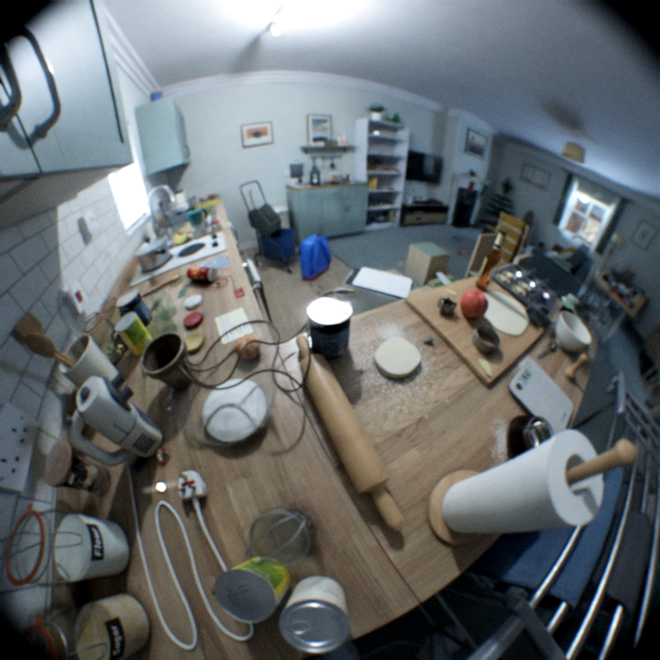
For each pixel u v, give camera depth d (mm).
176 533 223
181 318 596
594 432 947
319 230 2901
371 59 1103
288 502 292
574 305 554
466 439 353
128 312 498
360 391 438
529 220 3361
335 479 321
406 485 308
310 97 1824
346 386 446
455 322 553
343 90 1858
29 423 147
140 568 152
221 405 364
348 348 512
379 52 939
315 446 361
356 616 151
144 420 302
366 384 449
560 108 719
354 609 161
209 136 1721
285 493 302
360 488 276
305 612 115
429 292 645
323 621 106
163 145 1051
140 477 279
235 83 1332
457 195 3637
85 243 467
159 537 205
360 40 766
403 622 446
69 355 310
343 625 102
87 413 188
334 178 2705
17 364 160
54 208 269
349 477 323
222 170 2112
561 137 1298
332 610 117
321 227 2875
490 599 158
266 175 2423
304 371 420
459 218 4233
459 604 461
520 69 536
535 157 2830
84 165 161
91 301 504
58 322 319
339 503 293
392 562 217
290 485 312
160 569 165
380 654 320
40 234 231
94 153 181
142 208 1176
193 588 157
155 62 532
